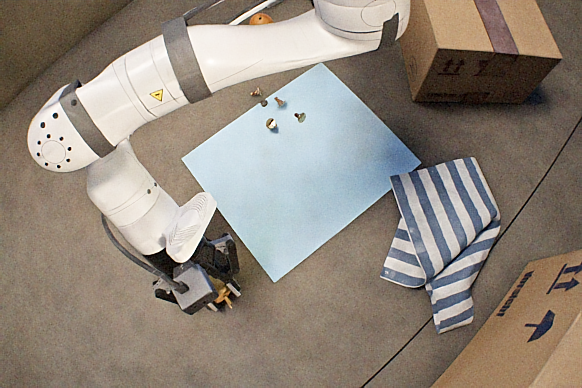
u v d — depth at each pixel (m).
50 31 0.654
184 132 0.641
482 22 0.503
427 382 0.495
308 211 0.583
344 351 0.518
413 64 0.614
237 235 0.580
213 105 0.655
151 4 0.752
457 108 0.633
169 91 0.298
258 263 0.565
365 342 0.520
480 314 0.521
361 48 0.320
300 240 0.569
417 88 0.604
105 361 0.523
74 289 0.561
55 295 0.558
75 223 0.598
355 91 0.651
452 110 0.632
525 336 0.374
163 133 0.643
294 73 0.669
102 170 0.357
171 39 0.285
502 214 0.569
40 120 0.276
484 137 0.614
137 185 0.365
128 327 0.540
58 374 0.515
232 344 0.528
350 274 0.553
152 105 0.303
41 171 0.634
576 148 0.599
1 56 0.603
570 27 0.696
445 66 0.526
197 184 0.609
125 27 0.735
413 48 0.602
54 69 0.713
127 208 0.363
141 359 0.523
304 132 0.625
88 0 0.670
